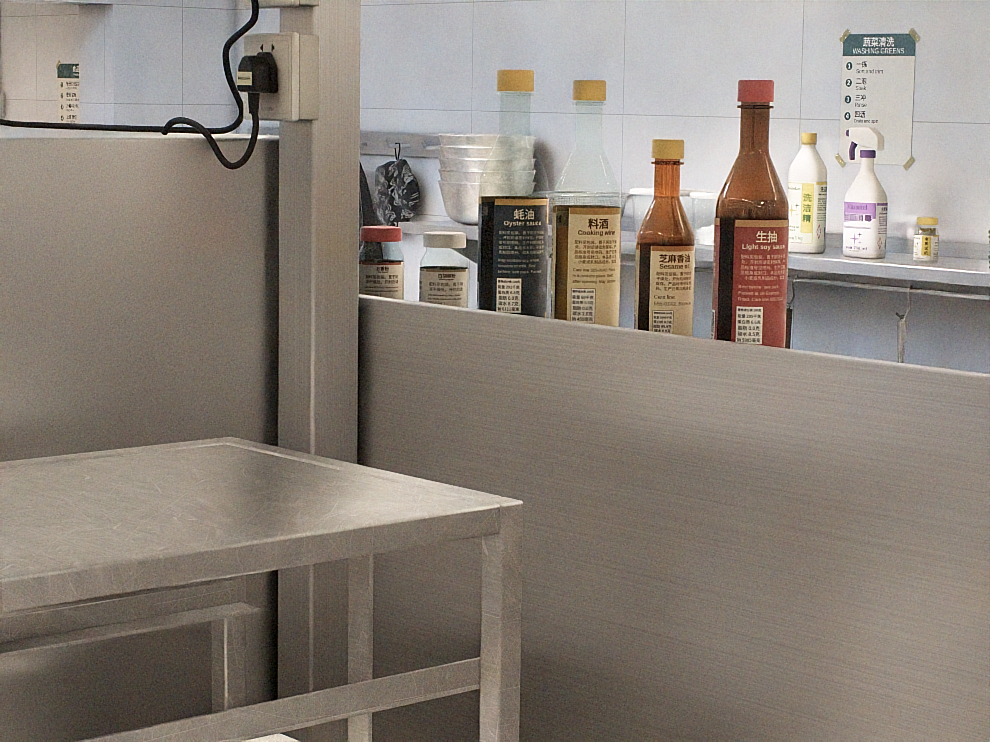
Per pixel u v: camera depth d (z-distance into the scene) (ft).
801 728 5.987
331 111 7.114
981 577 5.498
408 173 20.432
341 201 7.181
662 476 6.314
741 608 6.121
